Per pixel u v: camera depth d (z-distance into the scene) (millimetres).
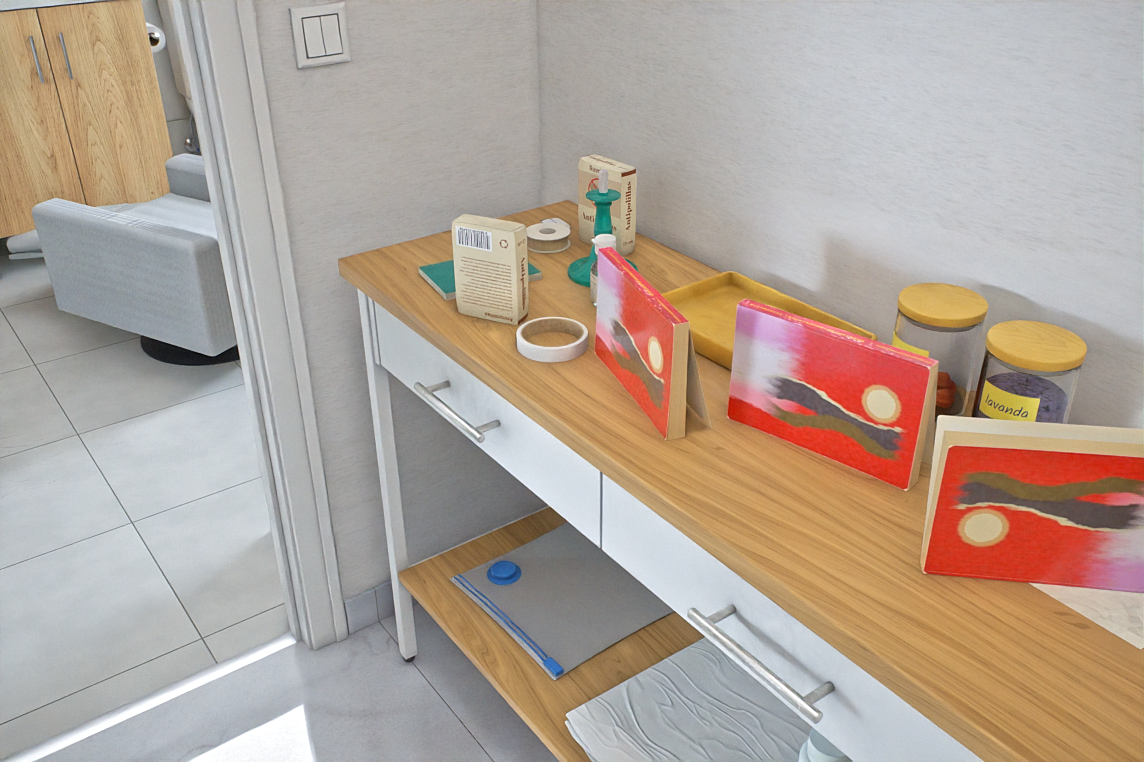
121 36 3390
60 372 2964
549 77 1783
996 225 1175
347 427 1864
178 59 3828
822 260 1400
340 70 1600
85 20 3314
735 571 1005
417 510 2037
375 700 1903
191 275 2679
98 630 2069
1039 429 929
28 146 3360
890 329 1341
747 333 1138
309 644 2009
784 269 1463
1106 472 886
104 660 2000
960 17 1138
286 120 1581
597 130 1718
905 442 1056
